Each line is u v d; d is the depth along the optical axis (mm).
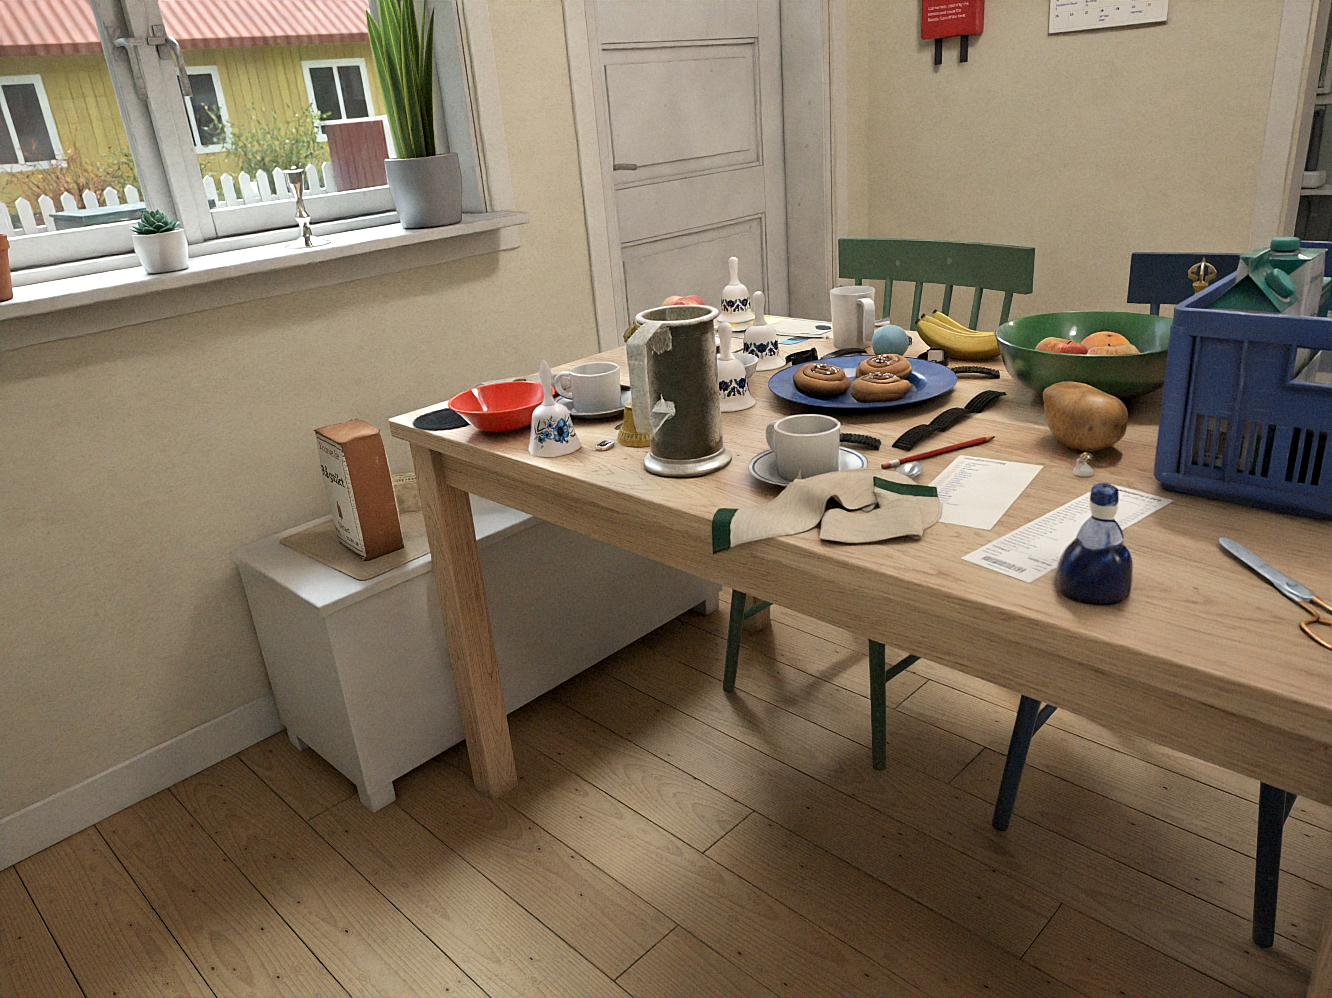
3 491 1633
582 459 1314
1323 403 929
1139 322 1423
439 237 1975
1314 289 1021
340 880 1658
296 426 1971
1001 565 933
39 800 1779
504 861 1667
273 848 1746
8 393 1608
